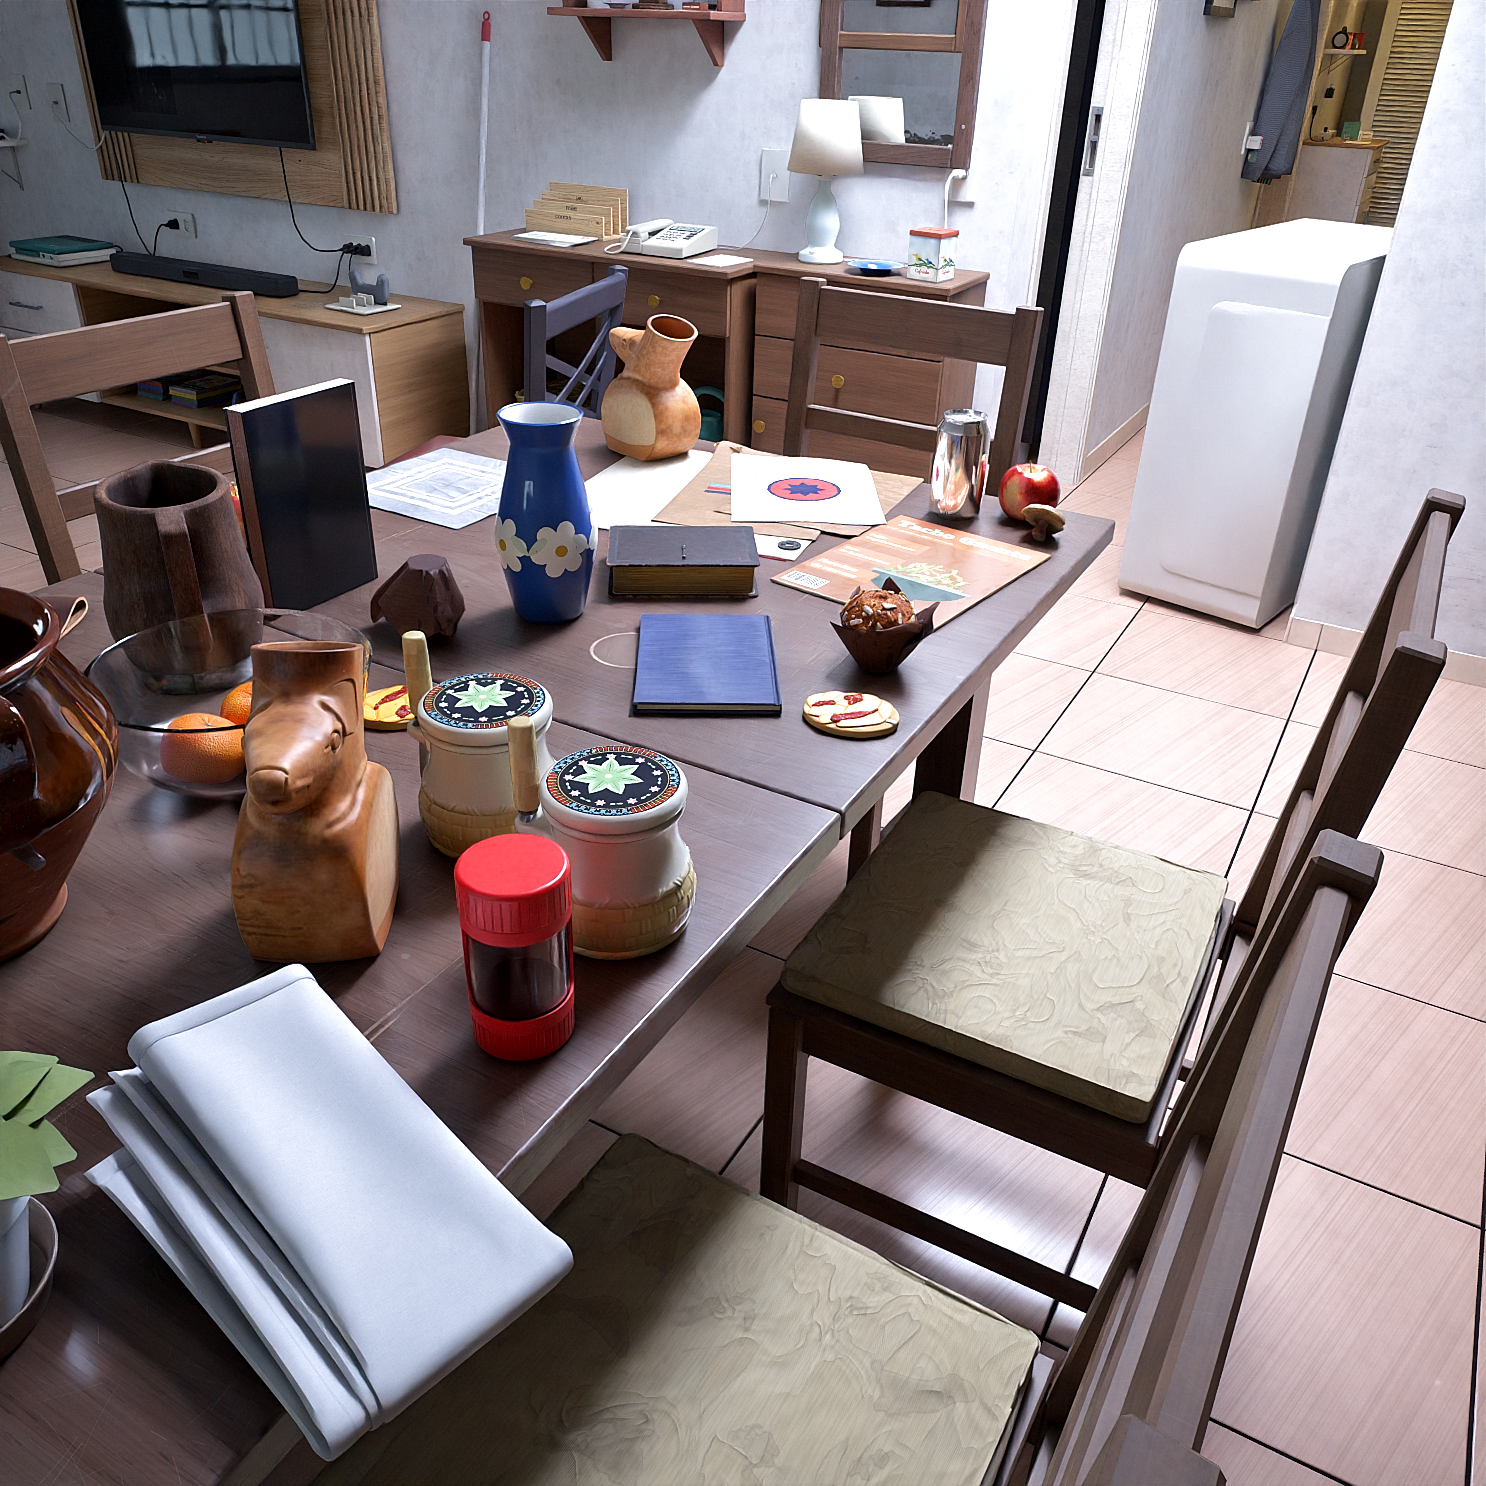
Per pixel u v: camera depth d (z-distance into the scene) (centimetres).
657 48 322.6
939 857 143.5
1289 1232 156.4
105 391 431.4
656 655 118.2
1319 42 612.4
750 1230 98.4
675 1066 178.4
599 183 347.1
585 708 111.2
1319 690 287.9
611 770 81.1
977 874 140.9
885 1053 124.4
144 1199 59.9
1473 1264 153.1
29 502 160.0
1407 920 213.0
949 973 125.7
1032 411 419.7
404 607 119.7
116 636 108.5
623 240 317.0
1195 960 129.3
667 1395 86.5
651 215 343.2
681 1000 80.2
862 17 293.4
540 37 337.6
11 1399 54.7
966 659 122.0
